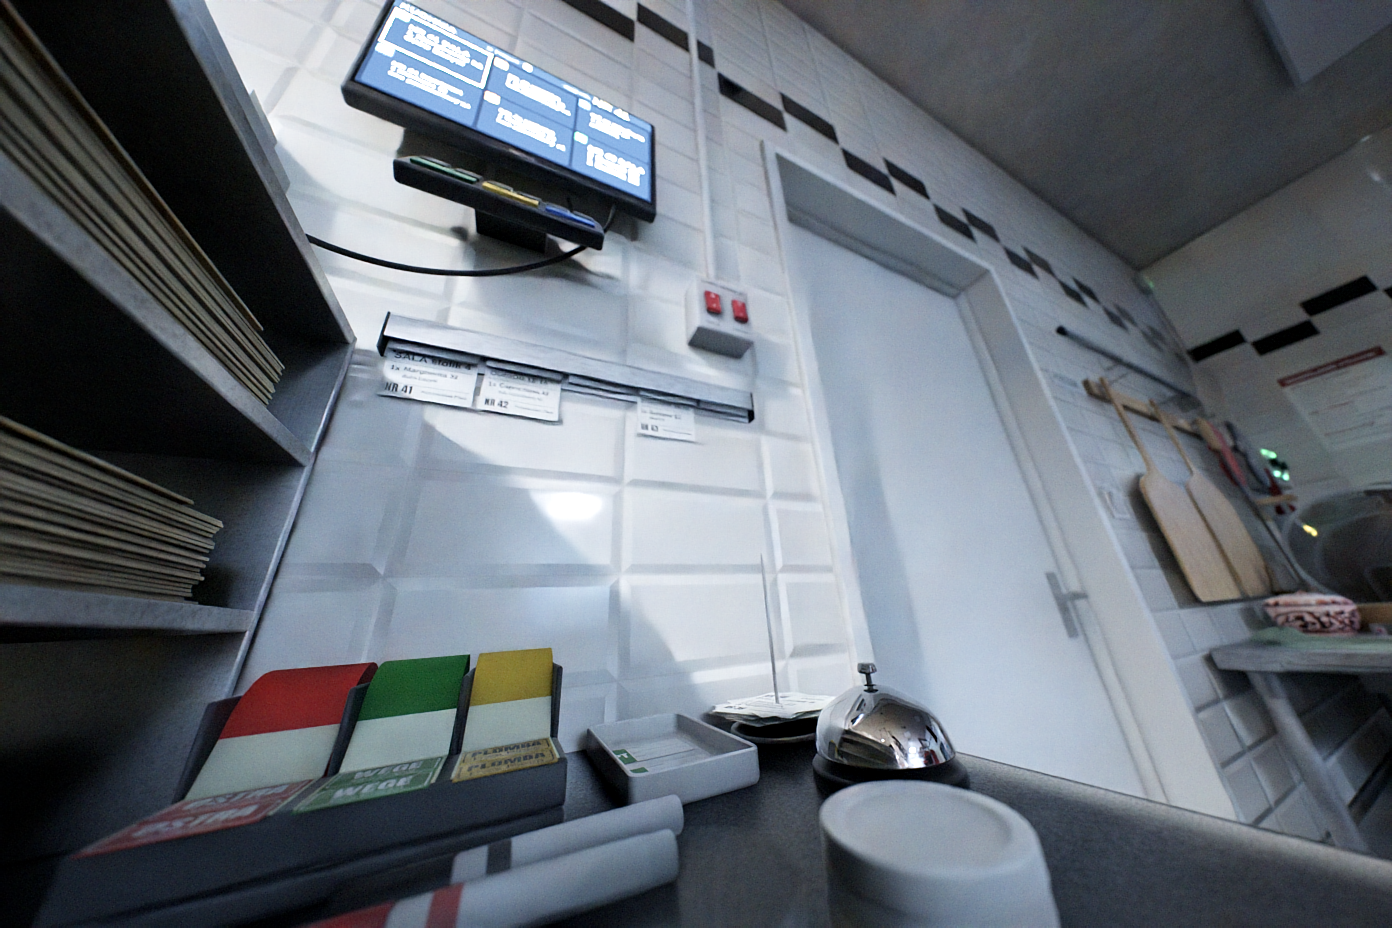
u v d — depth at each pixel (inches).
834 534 21.80
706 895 5.83
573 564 15.76
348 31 20.50
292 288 12.12
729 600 18.15
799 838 7.16
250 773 7.79
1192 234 93.21
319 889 6.27
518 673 10.77
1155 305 92.50
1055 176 78.33
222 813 6.45
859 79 57.11
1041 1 55.34
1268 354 83.03
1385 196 73.27
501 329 18.12
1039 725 30.18
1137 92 66.12
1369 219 74.45
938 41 58.54
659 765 10.89
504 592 14.37
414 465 14.60
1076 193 81.90
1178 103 68.00
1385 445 70.54
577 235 18.57
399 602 12.97
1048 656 33.80
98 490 6.76
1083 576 38.30
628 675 15.16
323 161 17.34
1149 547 41.23
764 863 6.50
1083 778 30.17
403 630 12.75
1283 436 80.22
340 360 14.25
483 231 19.33
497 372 17.16
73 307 6.49
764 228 31.15
